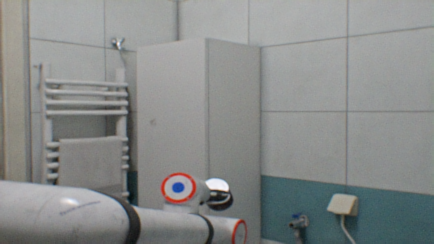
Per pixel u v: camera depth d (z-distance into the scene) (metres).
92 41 1.576
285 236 1.574
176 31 1.902
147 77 1.568
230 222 0.855
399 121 1.295
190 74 1.423
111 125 1.648
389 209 1.323
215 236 0.766
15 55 1.356
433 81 1.229
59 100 1.393
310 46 1.482
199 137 1.406
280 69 1.565
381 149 1.333
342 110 1.413
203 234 0.719
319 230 1.482
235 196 1.517
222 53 1.445
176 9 1.899
